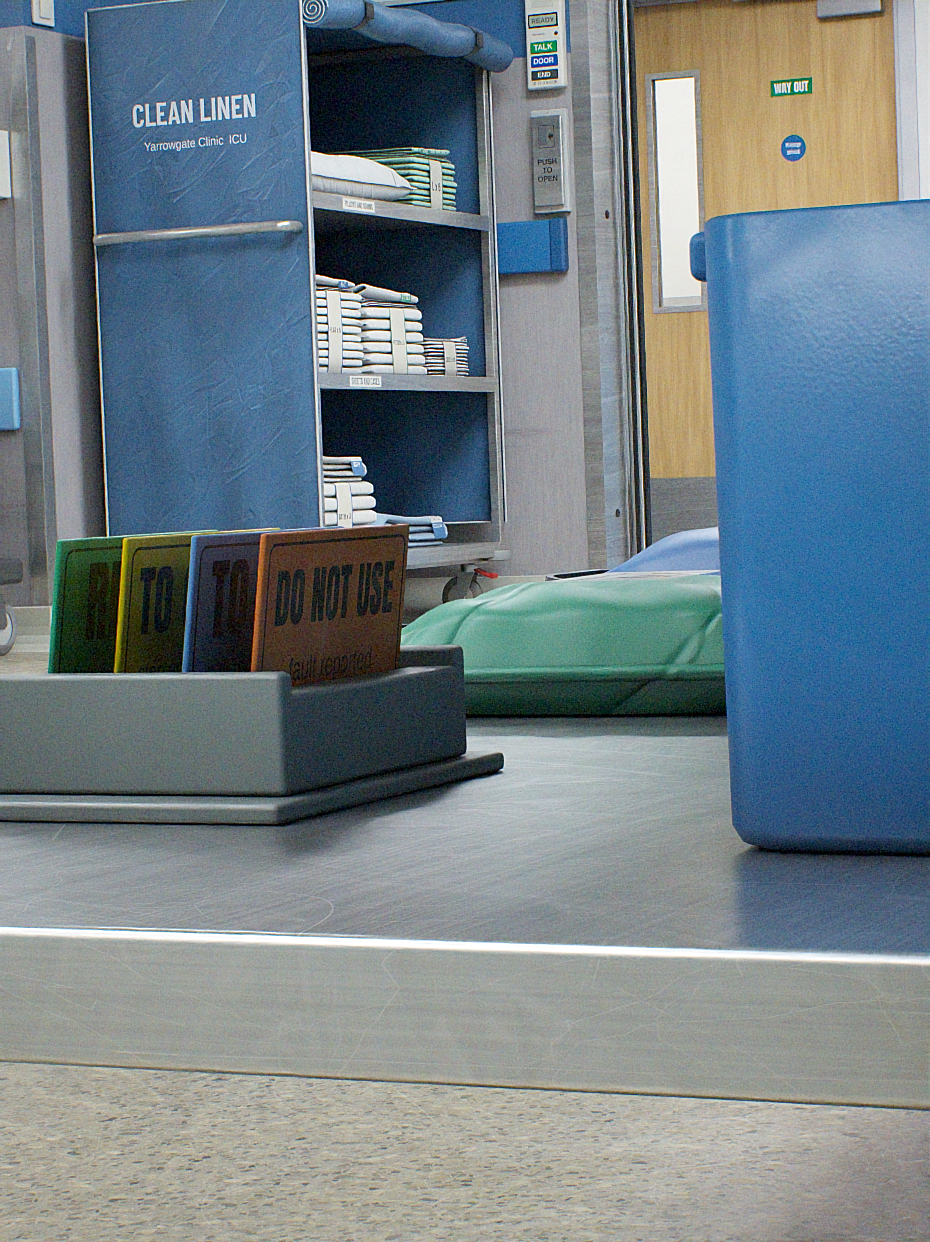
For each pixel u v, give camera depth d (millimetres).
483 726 1140
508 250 7879
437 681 939
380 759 903
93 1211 1571
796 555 726
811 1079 591
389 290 7421
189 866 755
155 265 7072
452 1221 1522
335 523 7125
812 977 590
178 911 676
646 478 7987
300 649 891
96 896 706
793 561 726
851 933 609
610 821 818
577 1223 1508
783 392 725
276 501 6979
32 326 7047
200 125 7003
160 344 7070
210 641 888
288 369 6945
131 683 869
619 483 7929
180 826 844
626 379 7985
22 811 868
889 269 712
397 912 662
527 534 7937
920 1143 1656
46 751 881
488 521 7874
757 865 717
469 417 7879
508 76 7886
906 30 11075
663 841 770
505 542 7964
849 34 11282
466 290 7866
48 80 7104
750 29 11436
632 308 7961
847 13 11238
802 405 723
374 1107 1804
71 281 7181
